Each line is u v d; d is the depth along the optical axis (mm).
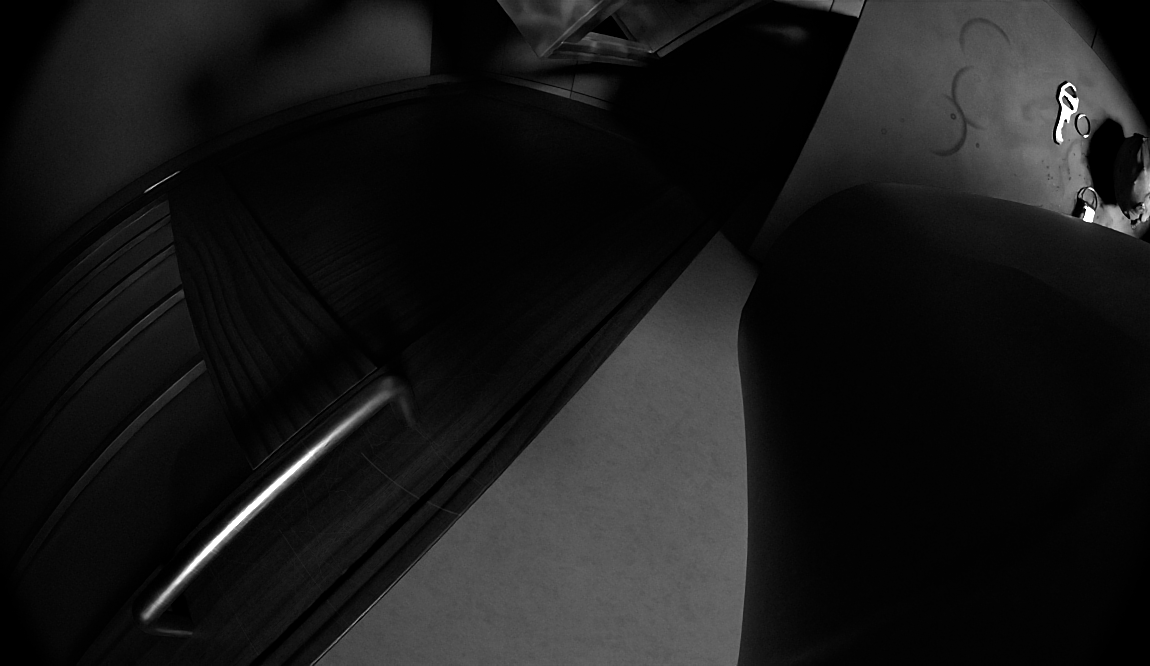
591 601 166
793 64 540
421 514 179
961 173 195
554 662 141
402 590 150
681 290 356
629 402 256
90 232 248
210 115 476
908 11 136
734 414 266
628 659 146
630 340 296
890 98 209
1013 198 159
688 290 358
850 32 411
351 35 658
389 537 166
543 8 350
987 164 167
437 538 173
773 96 617
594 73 826
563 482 210
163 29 216
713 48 620
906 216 51
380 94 745
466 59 998
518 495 200
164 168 408
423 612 146
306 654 110
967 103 150
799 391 59
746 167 767
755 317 102
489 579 165
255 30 426
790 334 72
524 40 853
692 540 197
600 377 266
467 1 831
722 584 180
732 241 459
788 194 346
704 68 666
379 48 761
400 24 749
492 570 169
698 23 503
